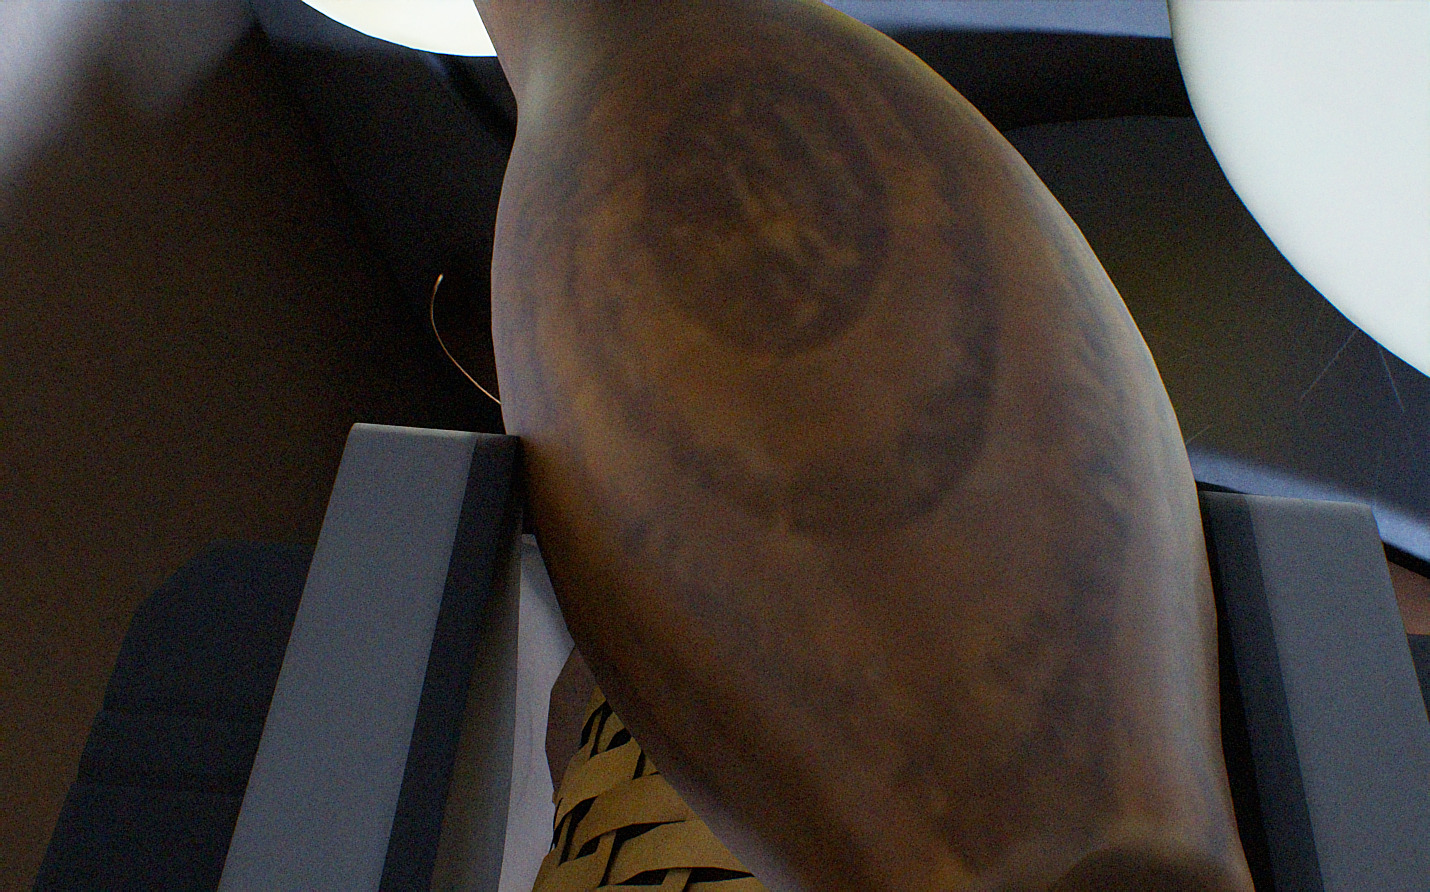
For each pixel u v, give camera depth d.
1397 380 0.486
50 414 0.654
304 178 0.721
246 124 0.699
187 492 0.700
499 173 0.685
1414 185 0.176
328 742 0.096
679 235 0.108
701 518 0.100
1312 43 0.171
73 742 0.677
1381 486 0.473
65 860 0.096
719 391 0.102
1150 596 0.097
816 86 0.115
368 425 0.114
